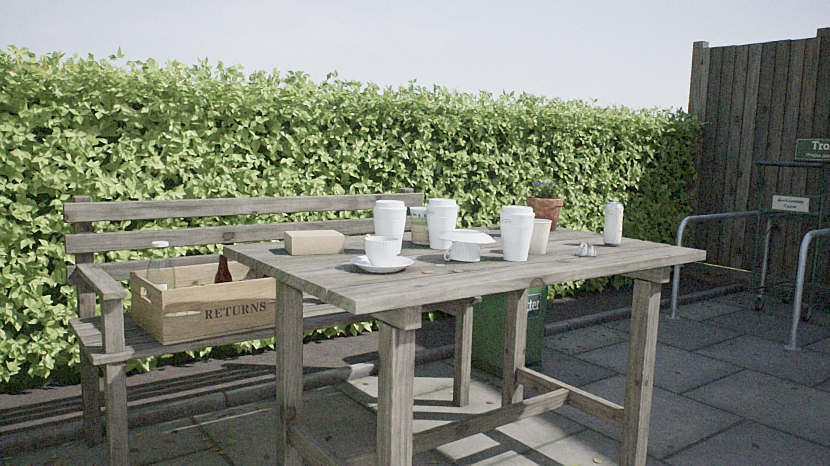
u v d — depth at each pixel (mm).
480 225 3902
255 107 2787
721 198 4945
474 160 3805
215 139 2866
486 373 2933
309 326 2082
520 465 2091
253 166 3014
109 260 2678
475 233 1640
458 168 3645
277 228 2409
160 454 2089
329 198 2524
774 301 4510
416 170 3558
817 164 3752
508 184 3975
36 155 2426
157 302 1836
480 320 2944
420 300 1303
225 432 2264
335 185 3272
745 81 4740
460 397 2542
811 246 4438
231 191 2890
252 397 2540
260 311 1999
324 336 3409
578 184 4304
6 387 2533
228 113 2853
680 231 3913
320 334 3391
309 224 2487
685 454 2193
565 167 4150
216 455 2097
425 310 2363
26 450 2079
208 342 1887
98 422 2136
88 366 2095
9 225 2446
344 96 3088
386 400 1386
